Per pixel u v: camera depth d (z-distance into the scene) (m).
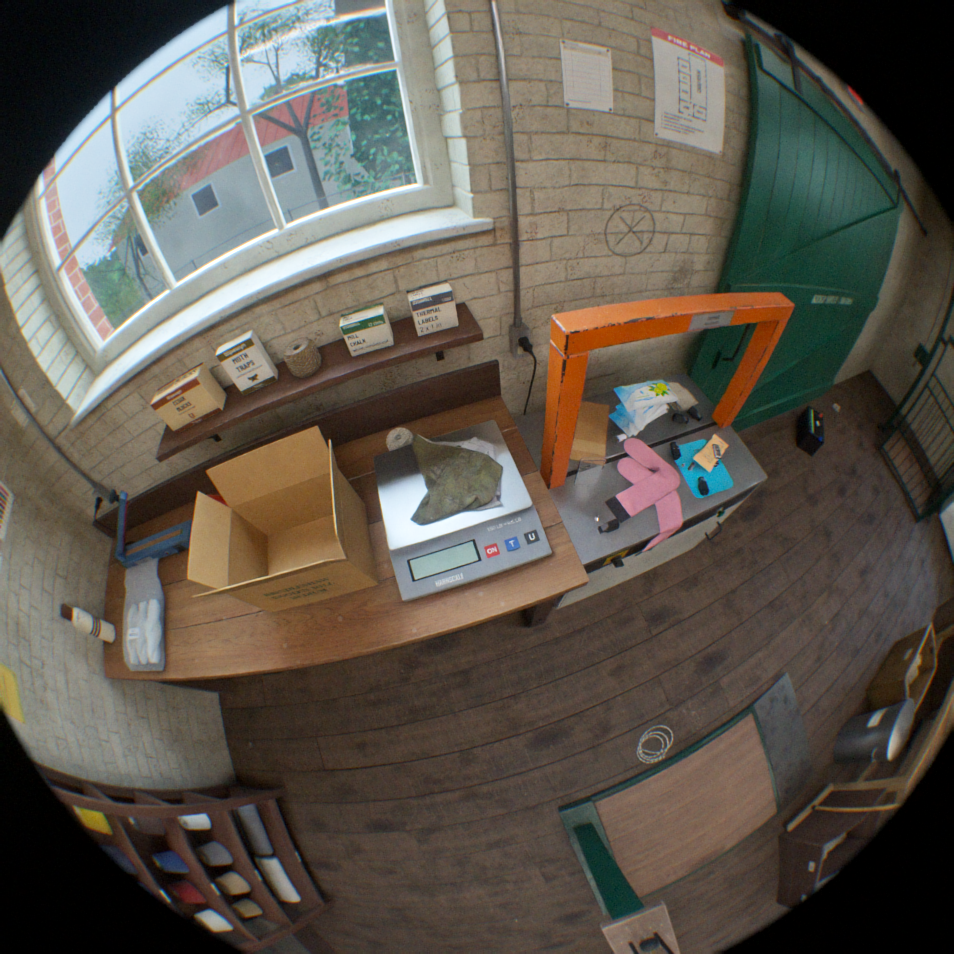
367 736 1.335
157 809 0.349
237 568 0.766
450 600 0.848
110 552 0.993
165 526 1.045
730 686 1.266
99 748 0.378
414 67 0.424
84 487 0.781
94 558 0.887
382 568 0.909
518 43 0.316
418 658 1.549
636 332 0.640
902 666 0.665
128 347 0.709
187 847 0.312
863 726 0.653
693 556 1.679
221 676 0.751
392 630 0.814
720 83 0.330
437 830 1.047
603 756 1.203
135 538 1.025
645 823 0.920
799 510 1.711
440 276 0.813
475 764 1.245
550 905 0.704
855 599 1.290
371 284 0.770
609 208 0.743
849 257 0.858
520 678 1.462
